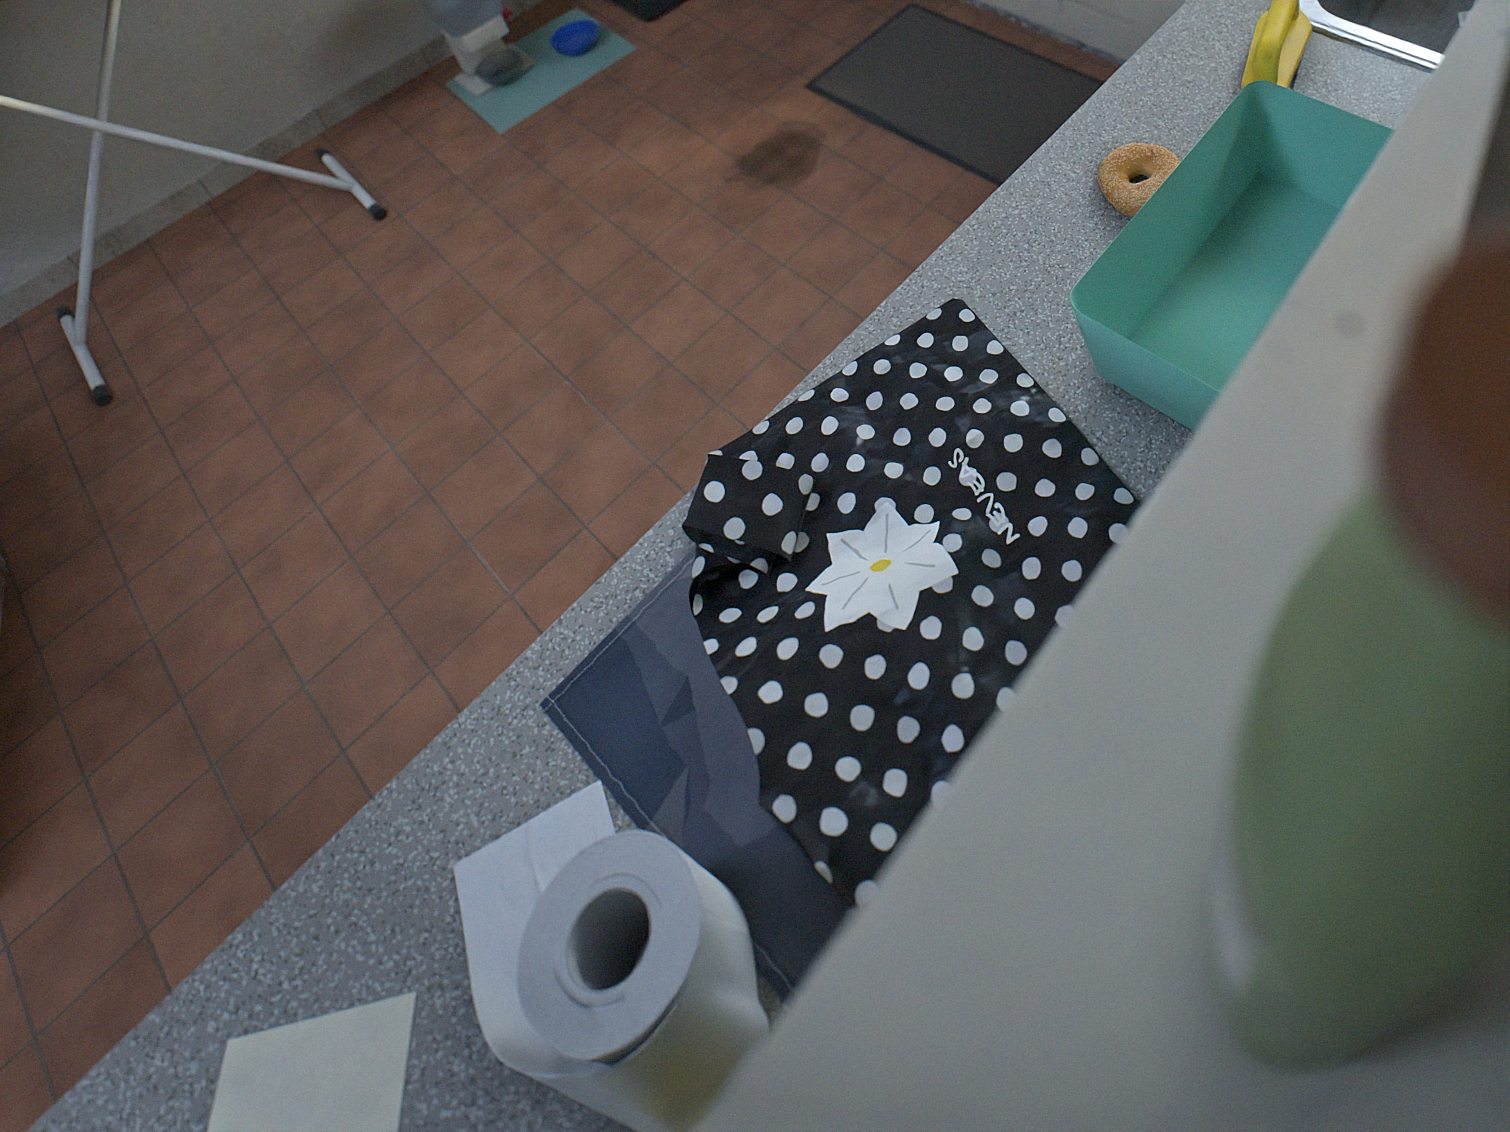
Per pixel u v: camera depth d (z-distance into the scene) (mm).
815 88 2576
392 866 586
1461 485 90
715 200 2286
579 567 1619
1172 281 920
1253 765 135
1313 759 122
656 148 2438
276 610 1572
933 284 941
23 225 2080
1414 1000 129
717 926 505
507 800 615
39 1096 1075
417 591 1594
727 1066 489
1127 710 267
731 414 1841
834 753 608
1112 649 280
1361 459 320
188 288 2156
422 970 543
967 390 840
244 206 2361
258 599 1588
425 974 541
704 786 619
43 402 1922
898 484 774
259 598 1589
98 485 1767
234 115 2386
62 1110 488
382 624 1551
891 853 571
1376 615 118
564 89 2641
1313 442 326
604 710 658
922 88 2541
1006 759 259
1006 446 793
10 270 2081
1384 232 394
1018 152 2336
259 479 1769
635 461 1773
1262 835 128
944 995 219
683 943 480
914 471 787
